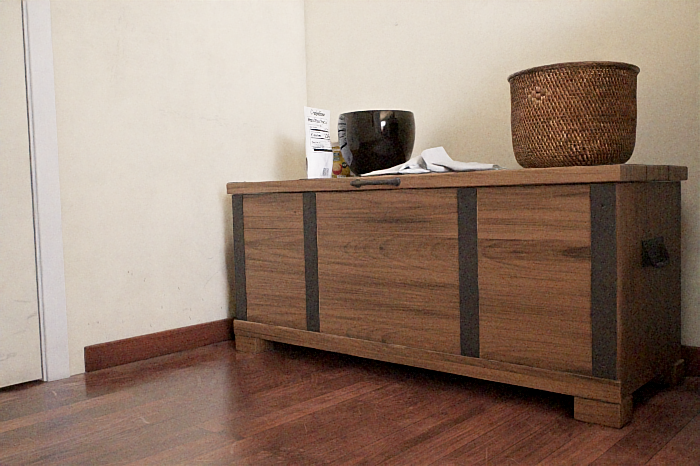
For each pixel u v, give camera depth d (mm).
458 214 1374
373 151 1730
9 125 1538
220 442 1175
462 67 1844
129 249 1766
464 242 1368
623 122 1317
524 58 1723
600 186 1179
